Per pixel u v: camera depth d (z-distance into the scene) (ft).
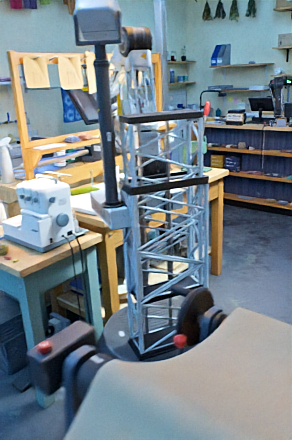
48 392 1.765
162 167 5.387
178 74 21.648
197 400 1.552
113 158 4.837
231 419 1.451
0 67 13.854
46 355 1.748
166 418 1.424
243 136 14.149
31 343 5.710
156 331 6.027
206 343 2.322
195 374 1.943
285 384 1.983
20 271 5.158
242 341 2.337
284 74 18.040
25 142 6.946
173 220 13.581
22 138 6.917
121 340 5.982
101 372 1.643
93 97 9.280
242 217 13.550
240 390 1.868
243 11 19.218
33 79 6.803
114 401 1.550
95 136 7.853
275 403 1.804
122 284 7.729
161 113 4.812
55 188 5.573
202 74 21.555
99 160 9.214
